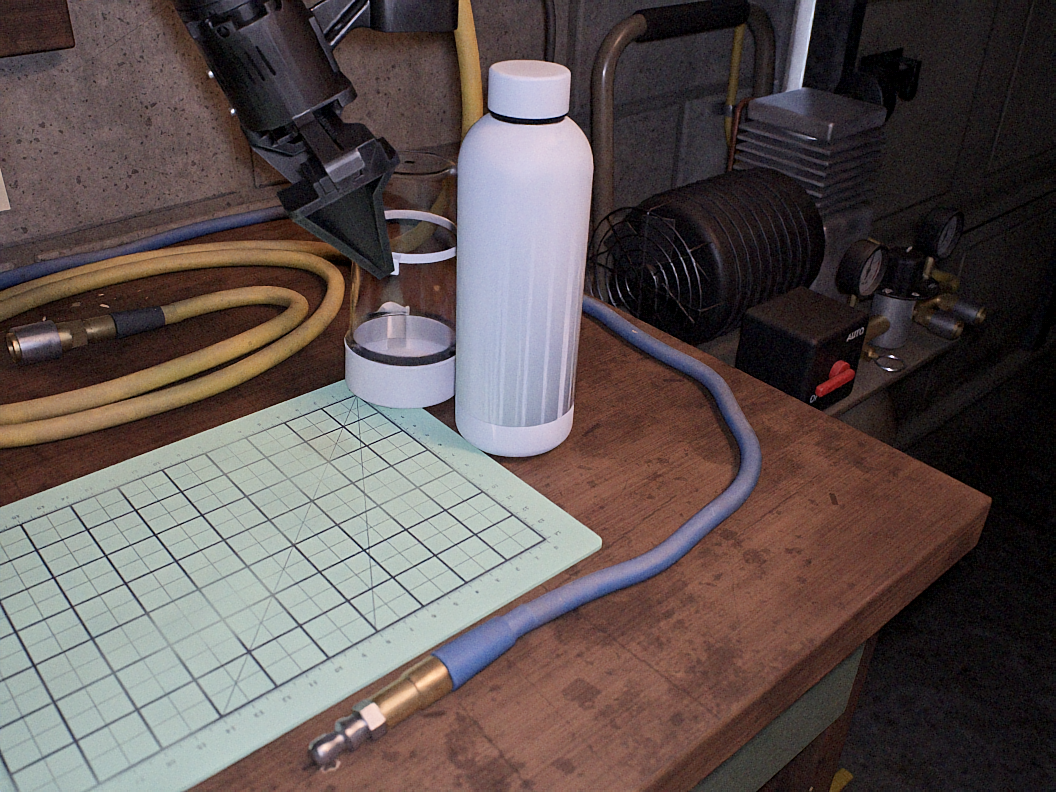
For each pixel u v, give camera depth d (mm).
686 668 426
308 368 638
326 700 401
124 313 658
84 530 488
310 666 417
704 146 1302
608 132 949
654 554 471
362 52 903
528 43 1029
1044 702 1554
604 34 1096
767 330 863
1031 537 1912
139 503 508
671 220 899
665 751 388
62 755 374
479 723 397
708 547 495
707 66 1238
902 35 1473
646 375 642
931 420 2184
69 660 415
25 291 695
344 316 702
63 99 748
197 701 399
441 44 957
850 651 478
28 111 734
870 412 982
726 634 444
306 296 728
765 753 540
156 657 418
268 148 551
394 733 392
